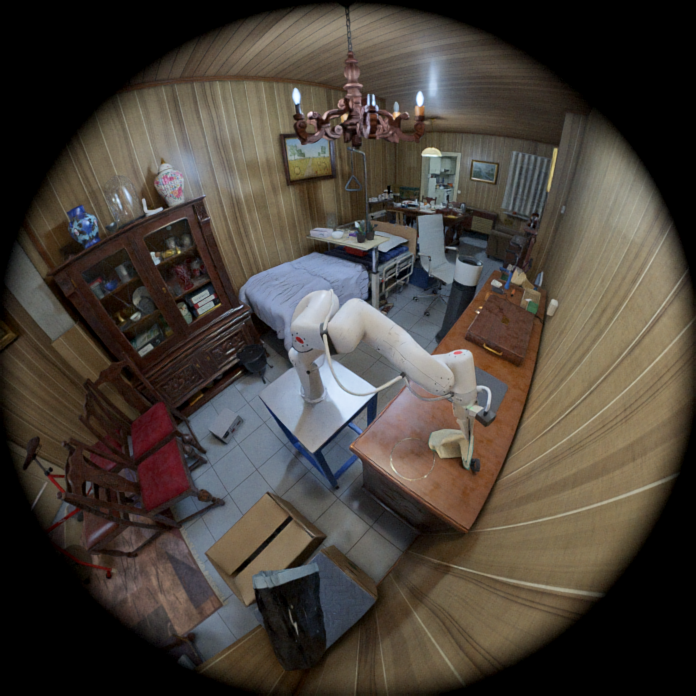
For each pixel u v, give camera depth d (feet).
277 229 7.141
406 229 8.686
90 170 2.376
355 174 8.159
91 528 2.385
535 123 6.004
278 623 1.414
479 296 4.687
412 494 2.145
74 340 3.146
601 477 0.659
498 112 6.080
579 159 4.143
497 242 12.107
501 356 3.346
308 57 3.000
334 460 5.277
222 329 6.056
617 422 0.732
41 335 2.847
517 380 3.012
